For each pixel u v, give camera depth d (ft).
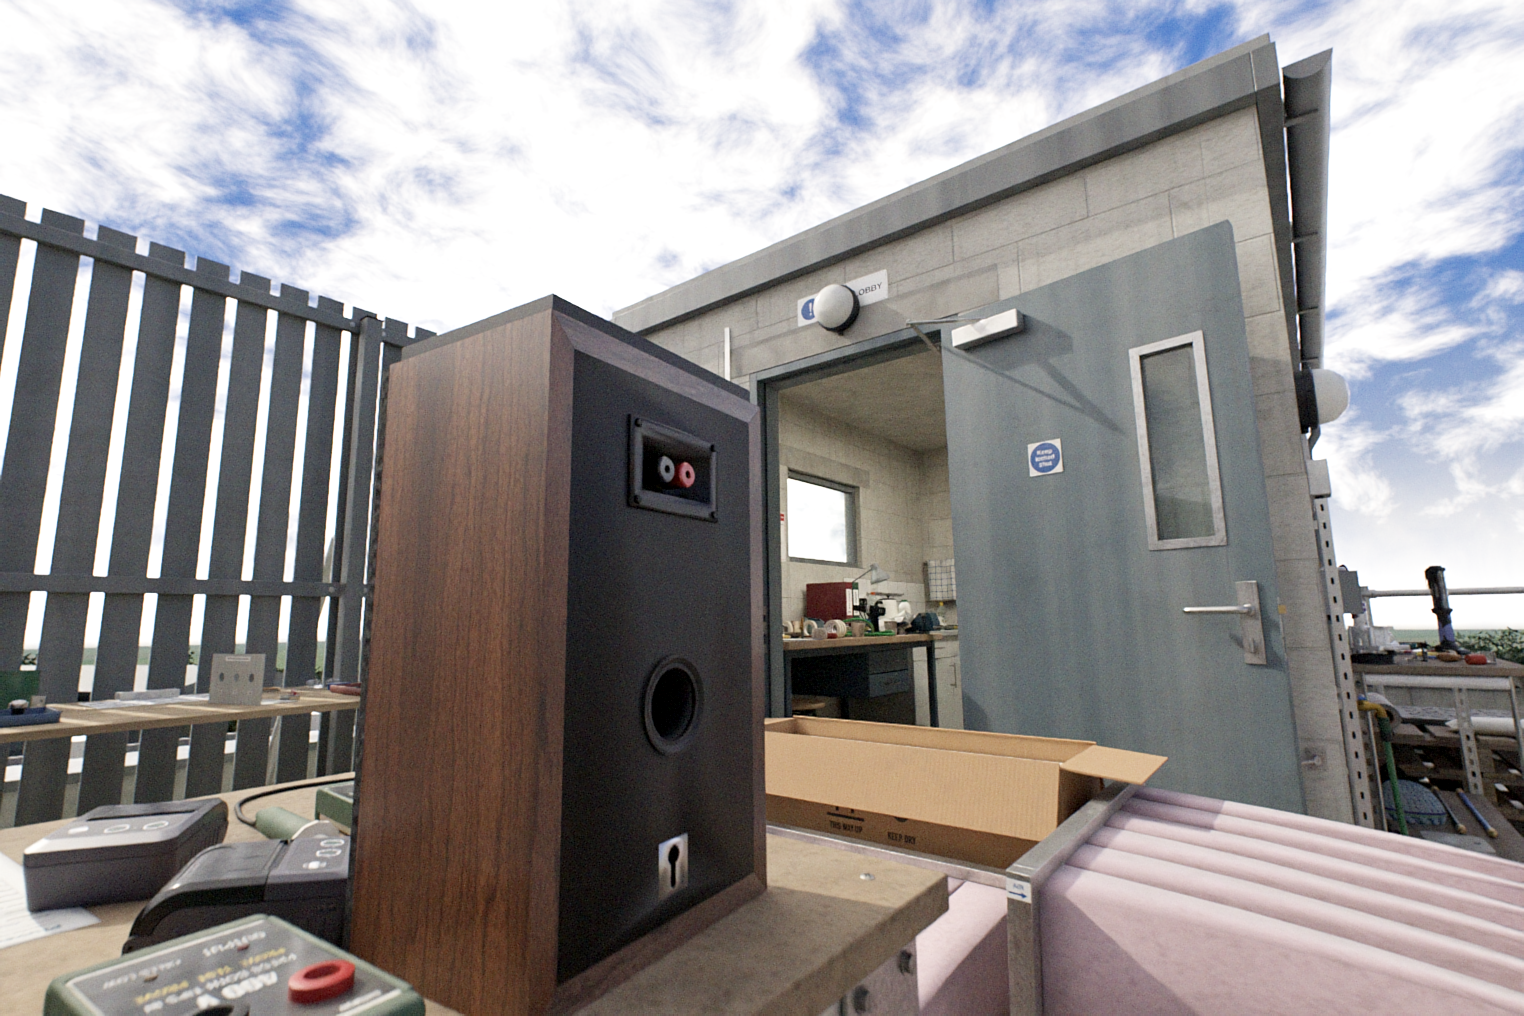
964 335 7.636
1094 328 6.780
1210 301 6.074
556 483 1.074
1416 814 8.436
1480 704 15.790
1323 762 5.699
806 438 15.197
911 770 3.702
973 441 7.616
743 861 1.399
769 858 1.659
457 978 1.025
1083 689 6.535
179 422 7.265
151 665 6.888
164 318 7.259
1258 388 6.264
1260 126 6.822
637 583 1.209
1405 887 2.467
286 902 1.181
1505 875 2.766
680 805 1.251
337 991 0.819
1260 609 5.605
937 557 18.891
